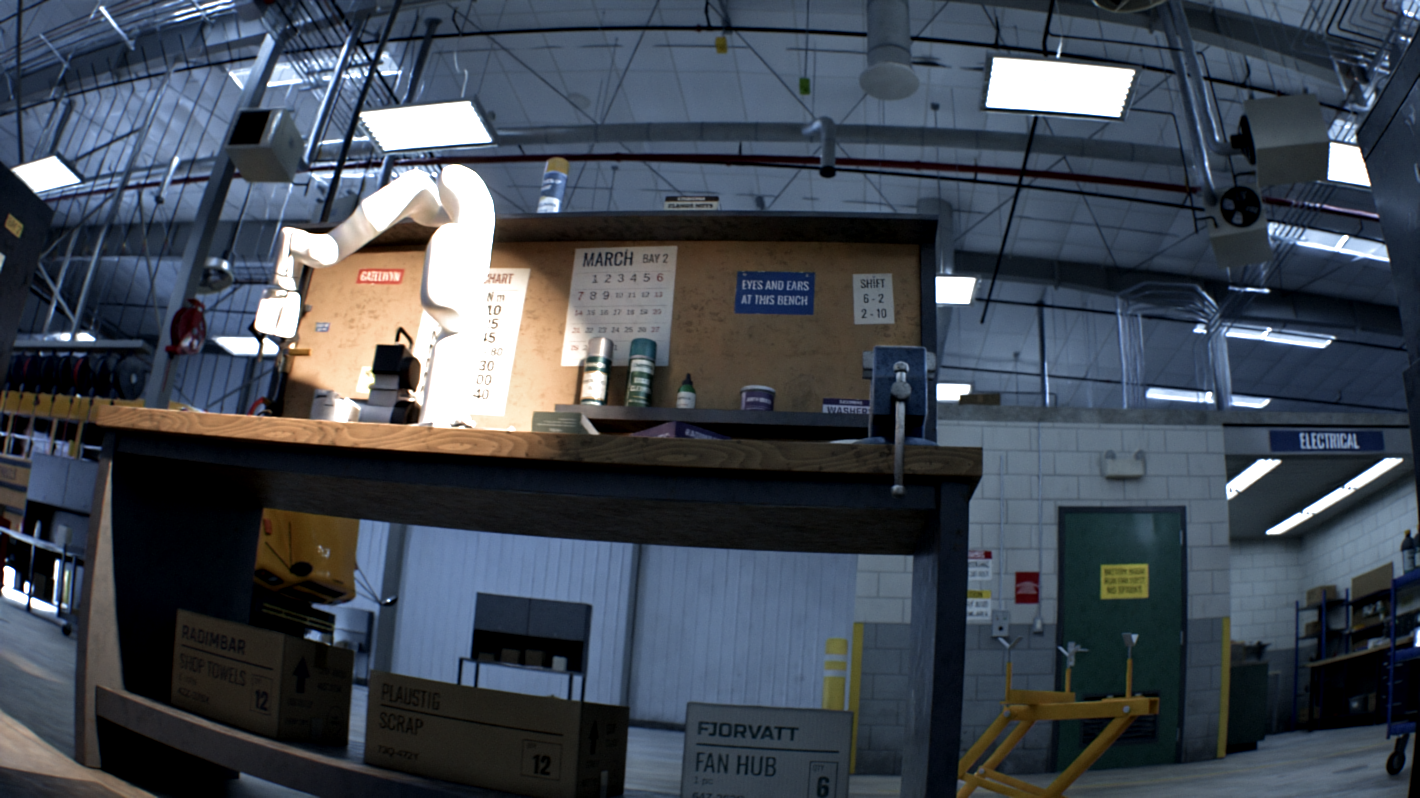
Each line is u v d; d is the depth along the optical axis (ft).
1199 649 22.489
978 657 23.235
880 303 7.938
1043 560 23.924
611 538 7.393
